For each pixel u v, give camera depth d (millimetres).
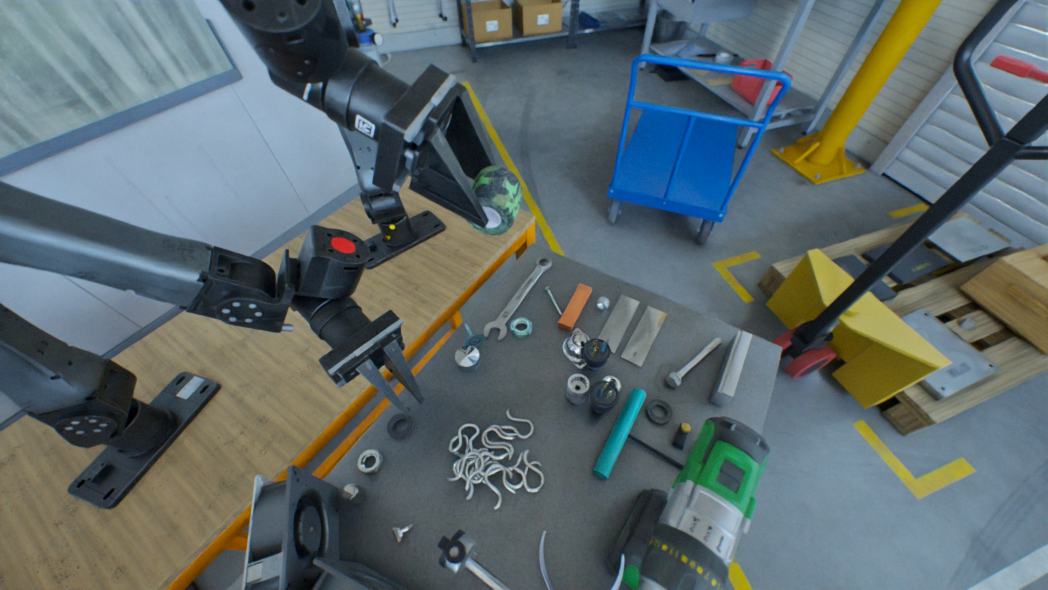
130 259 335
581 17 3700
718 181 2001
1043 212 1794
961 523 1223
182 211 1069
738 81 2612
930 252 1732
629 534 431
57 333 952
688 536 278
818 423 1425
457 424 558
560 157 2534
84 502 495
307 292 429
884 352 1292
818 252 1448
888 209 2181
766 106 2529
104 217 337
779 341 1493
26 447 539
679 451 532
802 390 1506
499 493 492
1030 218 1846
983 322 1525
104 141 884
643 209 2197
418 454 532
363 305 690
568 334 653
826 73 2572
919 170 2195
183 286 366
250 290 399
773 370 608
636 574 402
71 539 470
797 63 2737
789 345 1474
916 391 1347
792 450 1366
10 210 288
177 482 509
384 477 514
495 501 495
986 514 1238
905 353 1187
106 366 453
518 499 497
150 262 345
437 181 339
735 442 317
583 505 492
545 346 638
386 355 457
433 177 336
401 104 291
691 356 625
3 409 926
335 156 1398
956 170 2044
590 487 505
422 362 1440
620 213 2177
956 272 1690
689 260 1945
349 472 518
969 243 1773
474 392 589
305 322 668
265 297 410
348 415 600
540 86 3191
